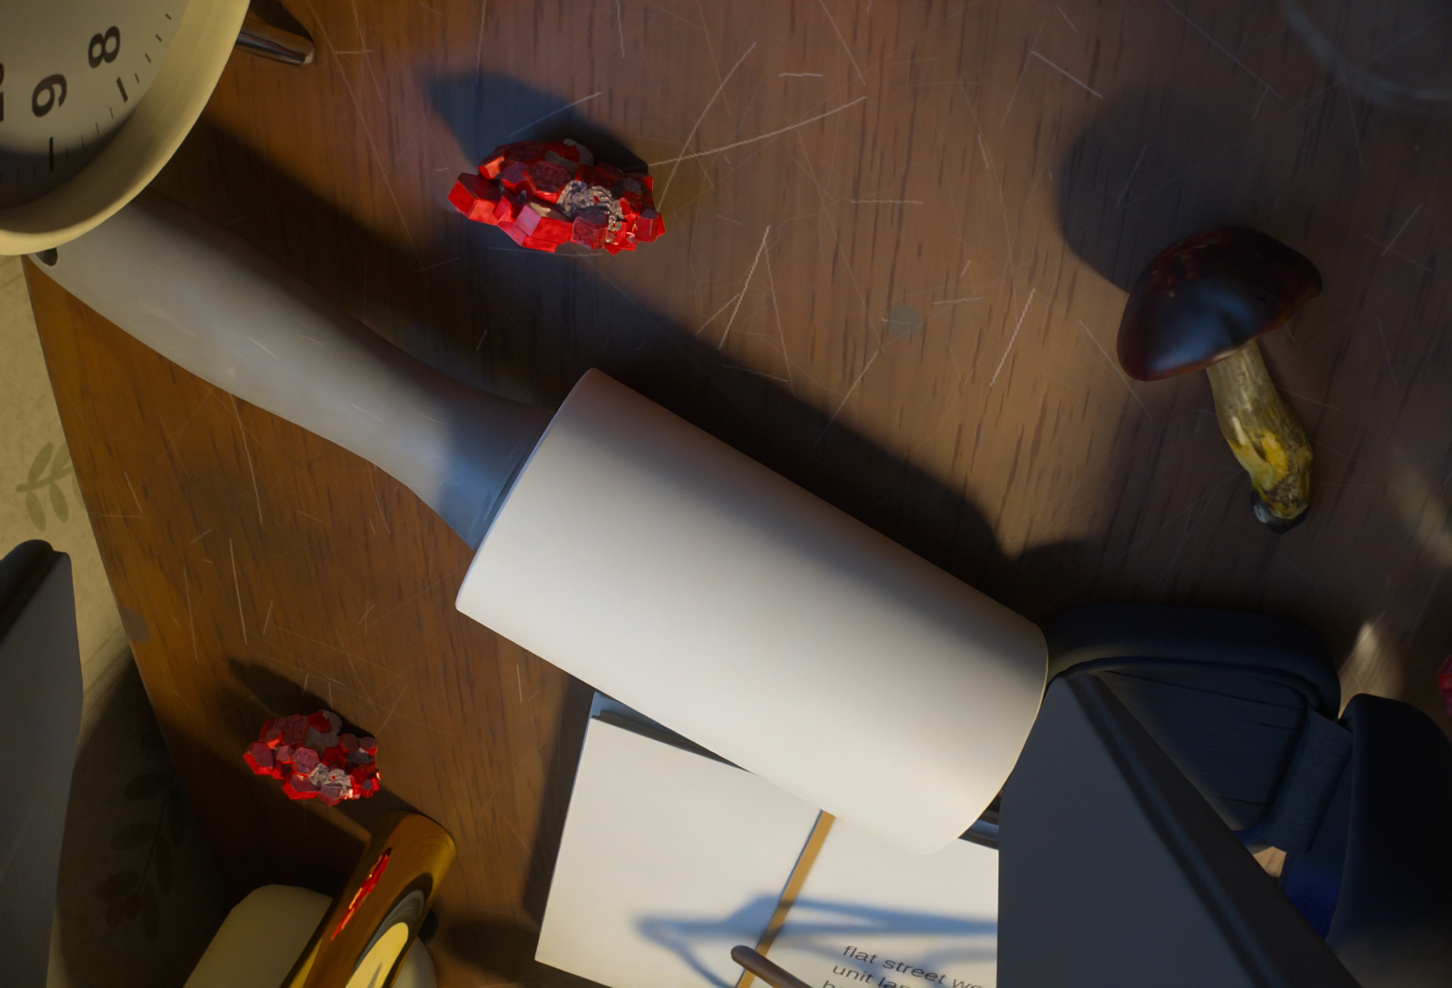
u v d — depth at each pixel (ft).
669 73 0.617
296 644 0.940
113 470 0.884
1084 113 0.577
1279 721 0.686
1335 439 0.638
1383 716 0.601
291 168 0.699
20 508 0.898
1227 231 0.535
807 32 0.588
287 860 1.133
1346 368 0.614
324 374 0.639
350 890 0.944
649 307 0.698
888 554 0.665
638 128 0.638
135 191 0.523
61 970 0.984
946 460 0.708
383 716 0.962
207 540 0.899
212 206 0.727
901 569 0.658
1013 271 0.634
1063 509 0.708
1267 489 0.615
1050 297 0.637
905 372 0.683
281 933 0.993
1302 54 0.530
